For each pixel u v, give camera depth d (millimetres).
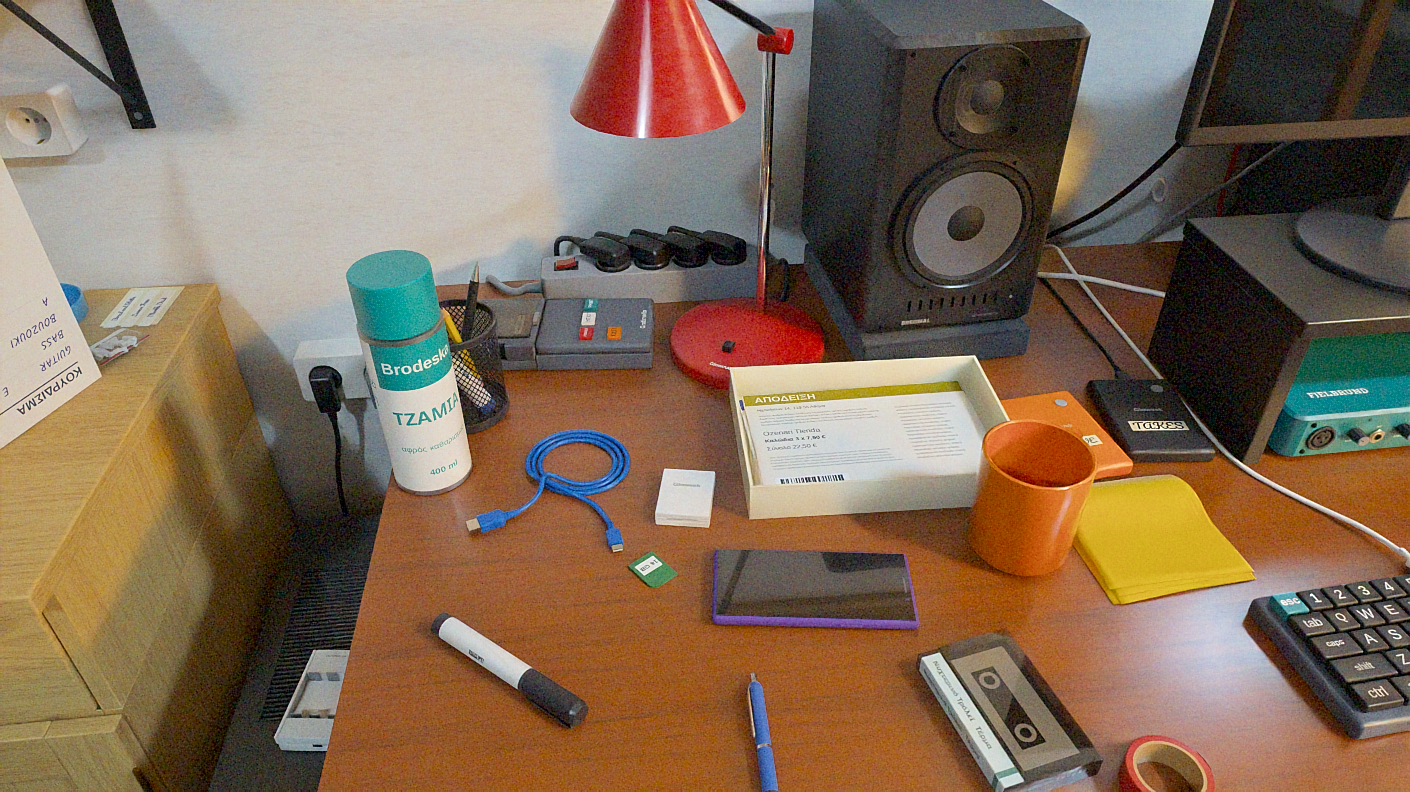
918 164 846
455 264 1159
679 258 1089
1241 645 686
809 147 1048
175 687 970
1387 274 792
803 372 917
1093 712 643
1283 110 738
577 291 1055
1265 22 696
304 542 1228
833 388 931
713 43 649
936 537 776
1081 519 774
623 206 1138
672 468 847
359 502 1358
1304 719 637
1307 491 816
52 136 984
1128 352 987
